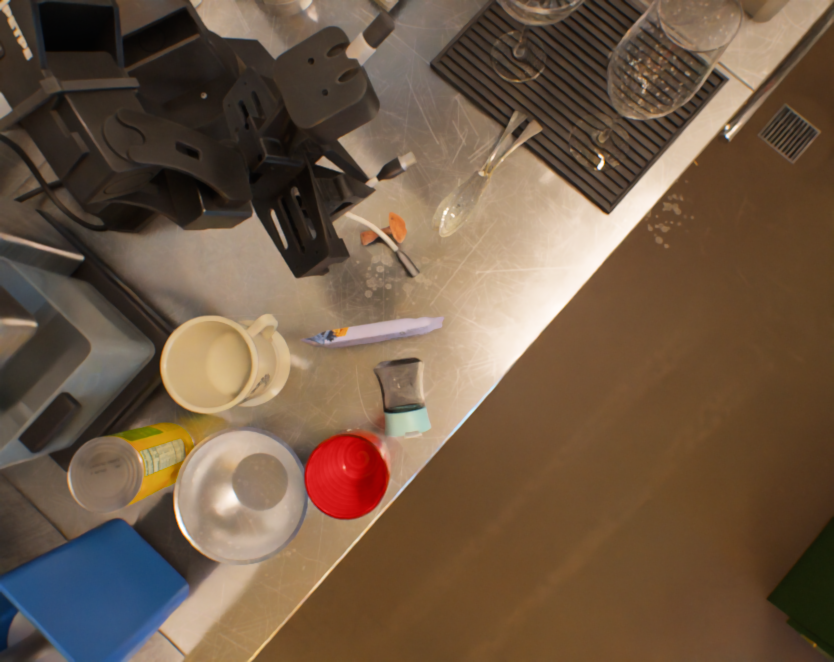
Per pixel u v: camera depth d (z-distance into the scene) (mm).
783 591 1353
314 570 536
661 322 1451
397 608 1392
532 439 1428
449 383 552
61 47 222
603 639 1378
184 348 487
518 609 1388
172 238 570
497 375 552
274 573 537
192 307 563
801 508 1401
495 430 1431
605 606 1385
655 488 1411
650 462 1418
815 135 1494
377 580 1400
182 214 273
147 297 565
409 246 565
